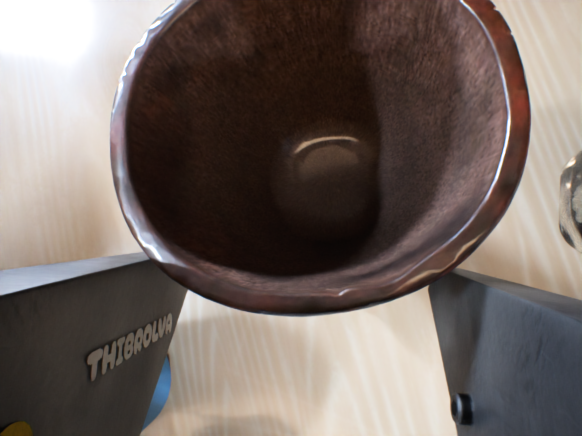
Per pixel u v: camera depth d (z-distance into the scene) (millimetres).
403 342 199
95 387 68
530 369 62
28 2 274
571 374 52
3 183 253
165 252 87
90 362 65
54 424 57
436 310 109
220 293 83
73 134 251
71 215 242
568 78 208
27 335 51
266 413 204
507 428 68
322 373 203
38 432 54
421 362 197
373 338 202
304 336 208
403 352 199
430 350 197
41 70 263
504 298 72
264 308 81
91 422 67
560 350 55
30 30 270
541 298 68
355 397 199
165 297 99
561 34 212
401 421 194
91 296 65
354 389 200
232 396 209
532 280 195
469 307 87
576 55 209
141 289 84
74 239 239
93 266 73
